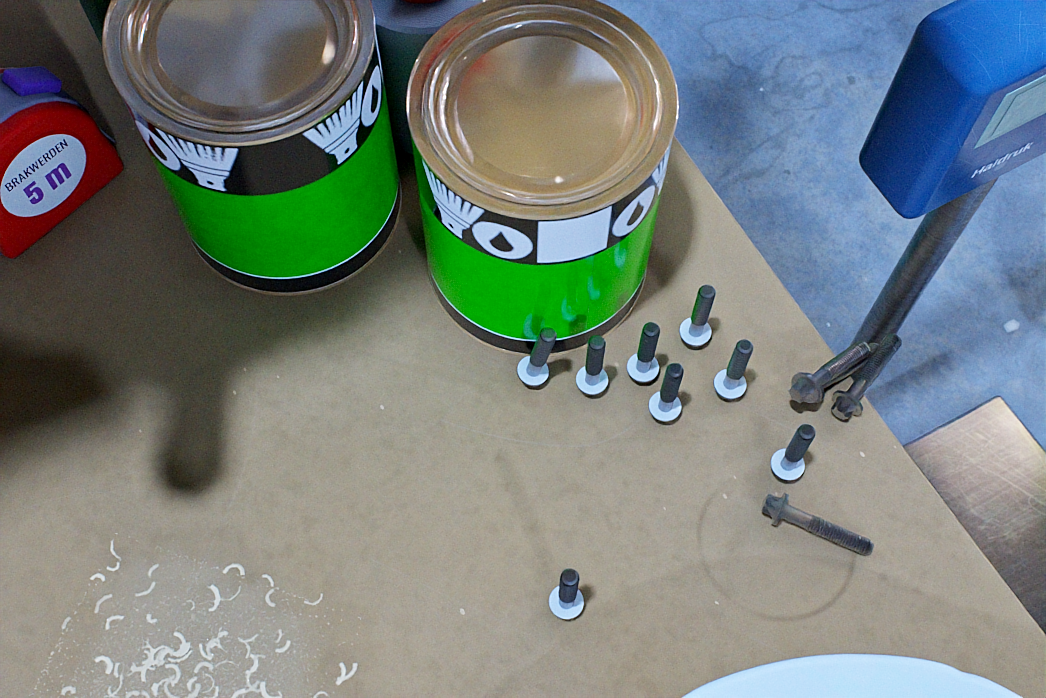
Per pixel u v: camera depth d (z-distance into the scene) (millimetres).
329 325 608
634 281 582
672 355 603
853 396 578
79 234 629
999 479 1444
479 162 501
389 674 538
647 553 561
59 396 592
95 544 562
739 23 1819
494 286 545
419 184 532
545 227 492
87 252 625
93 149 614
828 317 1620
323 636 545
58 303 613
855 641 546
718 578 557
